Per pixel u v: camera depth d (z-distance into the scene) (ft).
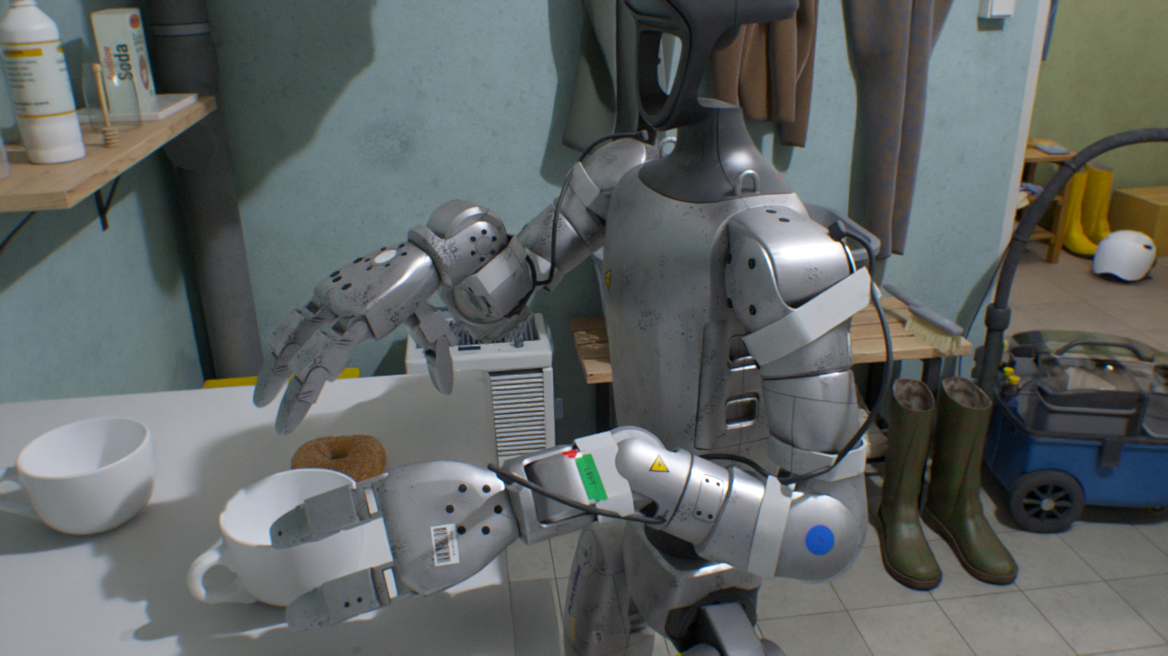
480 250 2.343
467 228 2.324
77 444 2.678
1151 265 12.013
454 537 1.932
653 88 2.491
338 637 2.147
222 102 6.452
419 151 6.770
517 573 6.696
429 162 6.811
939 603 6.304
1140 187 13.778
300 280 7.022
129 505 2.516
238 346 6.708
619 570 3.263
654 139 6.731
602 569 3.266
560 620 6.219
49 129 3.675
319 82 6.489
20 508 2.531
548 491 1.863
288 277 7.000
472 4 6.428
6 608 2.256
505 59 6.601
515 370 6.588
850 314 2.079
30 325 4.295
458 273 2.329
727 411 2.502
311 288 7.058
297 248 6.924
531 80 6.683
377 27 6.401
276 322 7.124
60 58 3.658
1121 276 11.963
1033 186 12.779
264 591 2.158
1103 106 13.192
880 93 6.753
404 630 2.167
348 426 3.102
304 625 1.978
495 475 2.008
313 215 6.845
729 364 2.418
